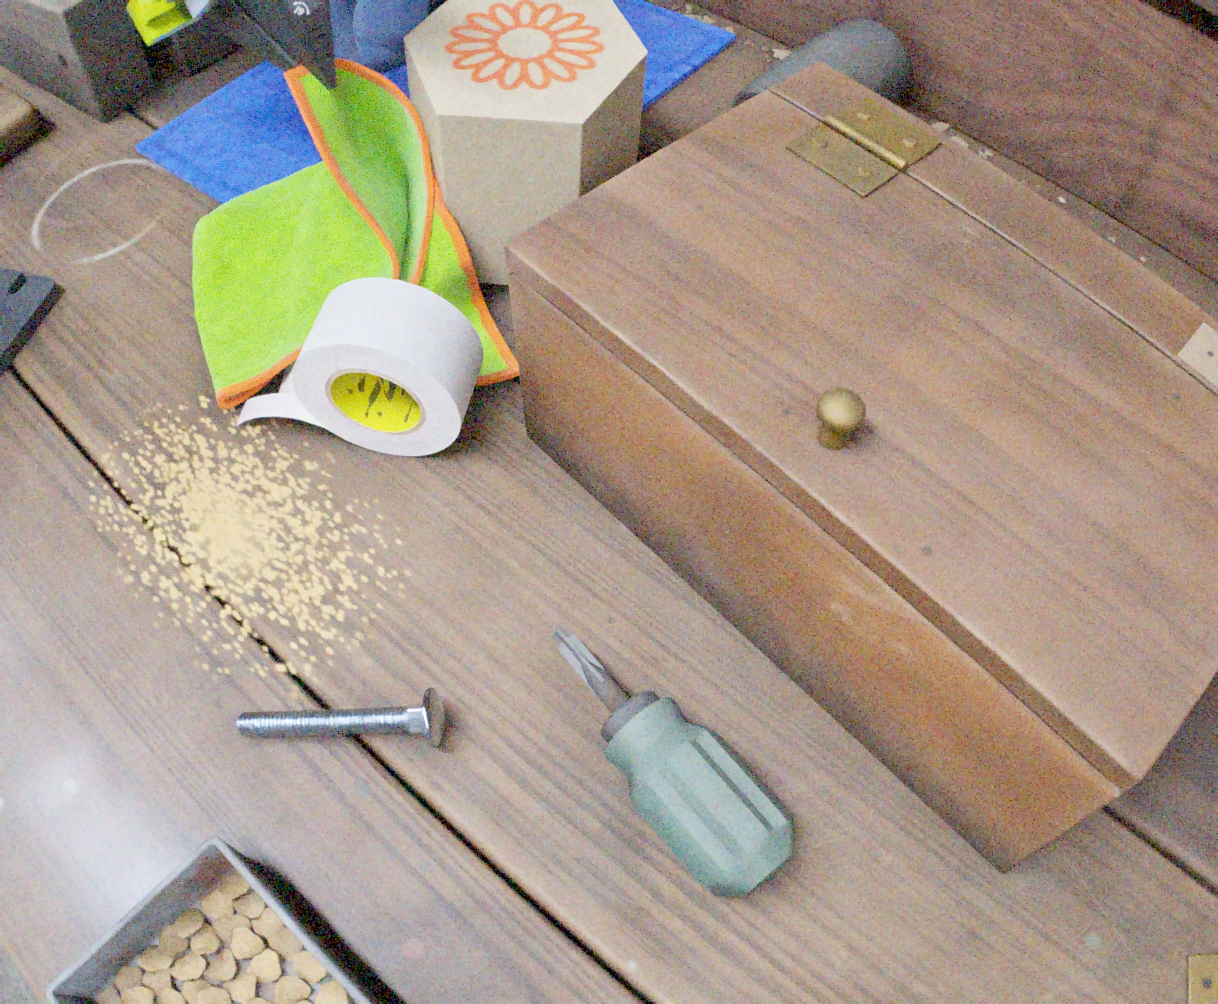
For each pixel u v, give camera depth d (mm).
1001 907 332
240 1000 315
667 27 600
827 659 346
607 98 407
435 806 360
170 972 318
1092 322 325
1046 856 340
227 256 482
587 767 364
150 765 365
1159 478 292
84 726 373
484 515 421
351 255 473
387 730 361
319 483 430
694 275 336
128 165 552
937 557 279
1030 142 520
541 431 424
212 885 337
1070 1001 312
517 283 357
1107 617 268
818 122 380
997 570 276
